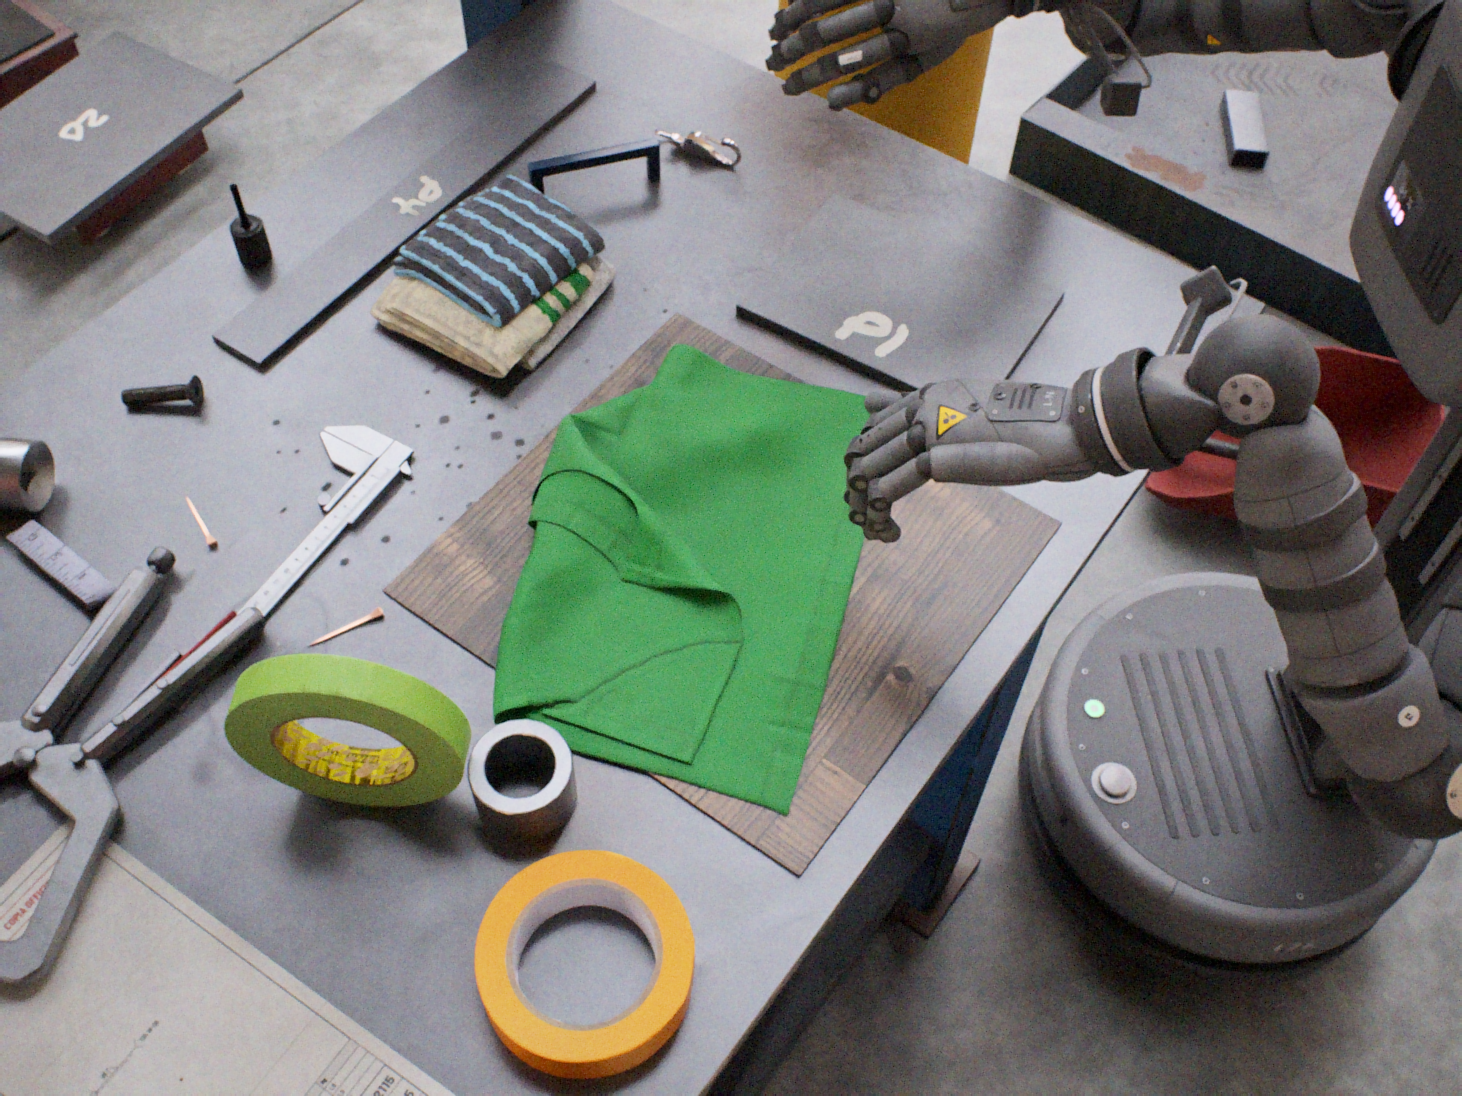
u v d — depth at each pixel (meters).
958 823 1.483
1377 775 0.771
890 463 0.803
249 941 0.790
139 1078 0.744
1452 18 0.908
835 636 0.907
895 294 1.079
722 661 0.892
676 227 1.132
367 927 0.796
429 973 0.782
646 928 0.786
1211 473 2.021
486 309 1.019
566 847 0.826
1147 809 1.502
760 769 0.852
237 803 0.838
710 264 1.108
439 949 0.790
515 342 1.020
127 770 0.849
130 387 1.026
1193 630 1.633
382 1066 0.751
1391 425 1.998
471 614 0.915
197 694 0.880
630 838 0.830
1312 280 2.168
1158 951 1.539
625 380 1.033
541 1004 0.773
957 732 0.874
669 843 0.829
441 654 0.900
